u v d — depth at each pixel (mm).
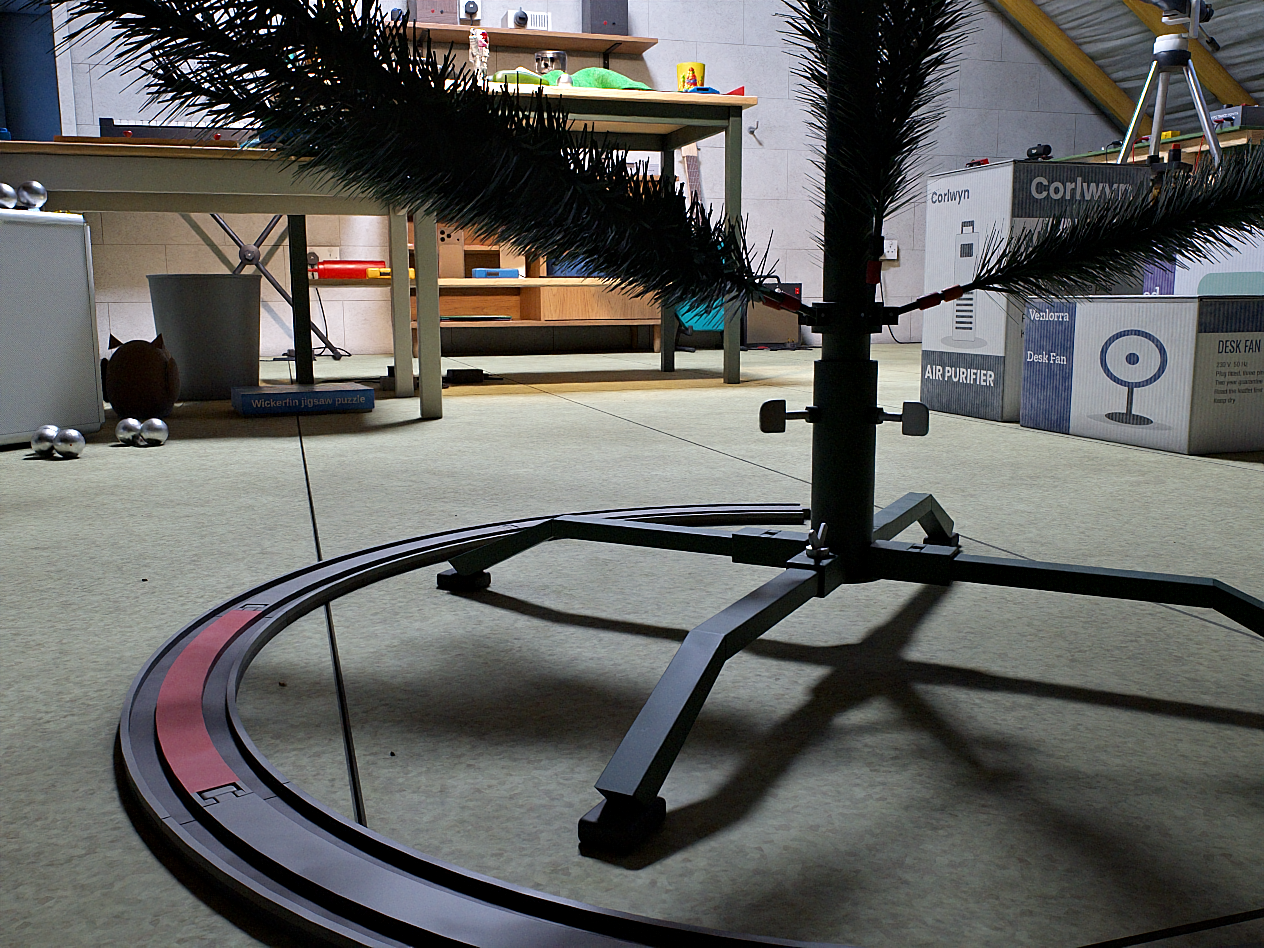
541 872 455
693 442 1795
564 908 410
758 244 5175
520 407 2388
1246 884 442
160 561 1000
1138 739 586
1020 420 1978
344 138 563
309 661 721
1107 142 5653
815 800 518
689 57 4948
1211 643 747
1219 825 491
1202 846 472
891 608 835
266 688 672
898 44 646
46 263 1786
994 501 1265
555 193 560
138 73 4313
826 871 454
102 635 780
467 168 517
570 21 4771
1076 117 5578
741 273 672
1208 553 1005
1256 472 1458
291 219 2607
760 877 450
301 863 441
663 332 3476
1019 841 478
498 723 614
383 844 457
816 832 487
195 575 949
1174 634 767
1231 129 3708
